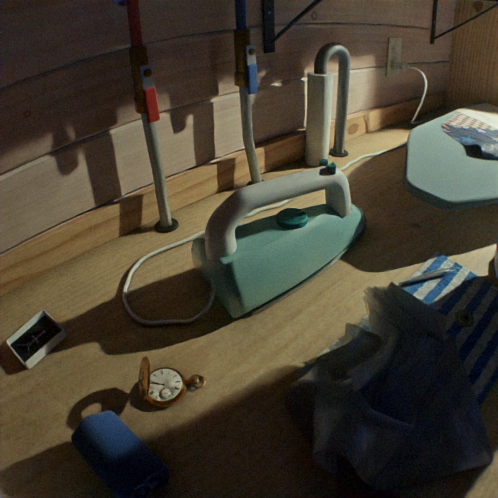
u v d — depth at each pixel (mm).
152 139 515
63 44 386
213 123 620
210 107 598
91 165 513
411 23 821
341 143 781
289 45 628
